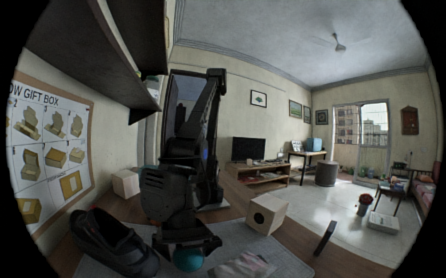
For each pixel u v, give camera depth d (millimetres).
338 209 1094
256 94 2437
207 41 1872
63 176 117
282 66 2440
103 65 153
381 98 1137
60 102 110
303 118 3090
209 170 415
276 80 2679
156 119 1708
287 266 142
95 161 309
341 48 933
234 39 1787
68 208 100
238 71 2291
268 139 2574
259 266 151
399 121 701
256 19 1248
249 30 1512
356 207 940
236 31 1572
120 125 558
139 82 290
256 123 2449
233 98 2255
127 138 677
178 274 124
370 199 669
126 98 433
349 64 1439
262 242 241
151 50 495
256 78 2452
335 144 3295
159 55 556
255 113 2439
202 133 247
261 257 184
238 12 1157
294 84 2955
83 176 212
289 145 2850
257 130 2461
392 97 826
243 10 1109
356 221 675
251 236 271
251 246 229
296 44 1584
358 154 1801
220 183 709
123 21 241
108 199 296
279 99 2702
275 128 2649
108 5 129
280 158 2735
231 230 300
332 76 2156
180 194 153
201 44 1928
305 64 2103
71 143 168
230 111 2236
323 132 2890
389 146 986
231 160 2093
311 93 3291
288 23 1171
